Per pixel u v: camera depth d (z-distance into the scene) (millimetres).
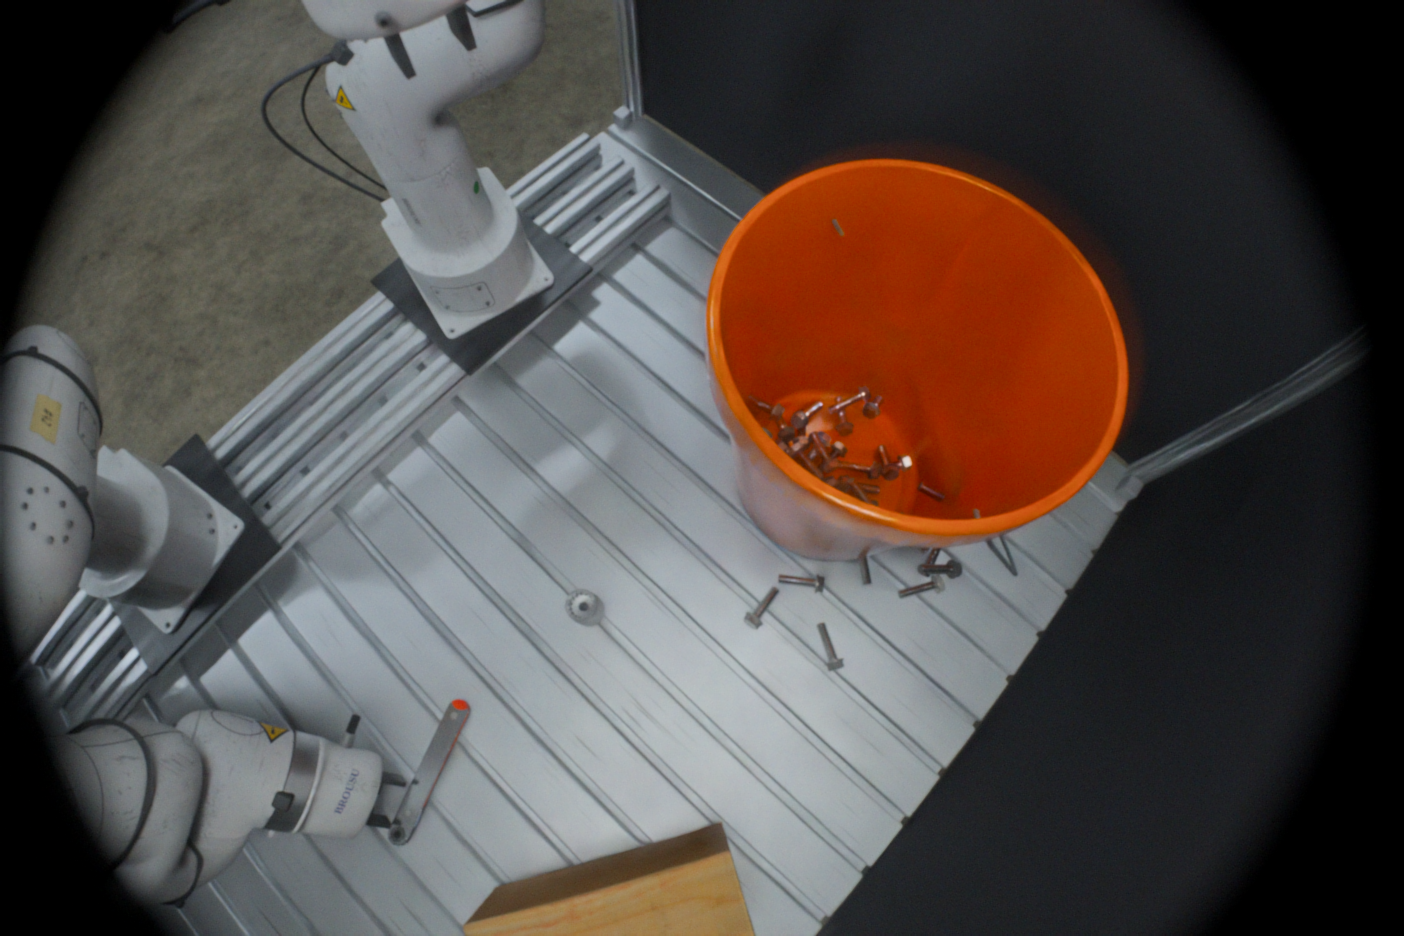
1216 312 432
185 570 507
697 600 574
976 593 576
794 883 495
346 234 1727
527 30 416
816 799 518
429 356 658
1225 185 361
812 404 634
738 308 425
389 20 181
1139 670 381
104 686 510
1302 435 378
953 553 589
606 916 411
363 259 1695
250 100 1945
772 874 508
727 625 566
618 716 540
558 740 533
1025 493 370
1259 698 263
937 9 421
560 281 646
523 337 665
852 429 608
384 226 580
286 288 1666
